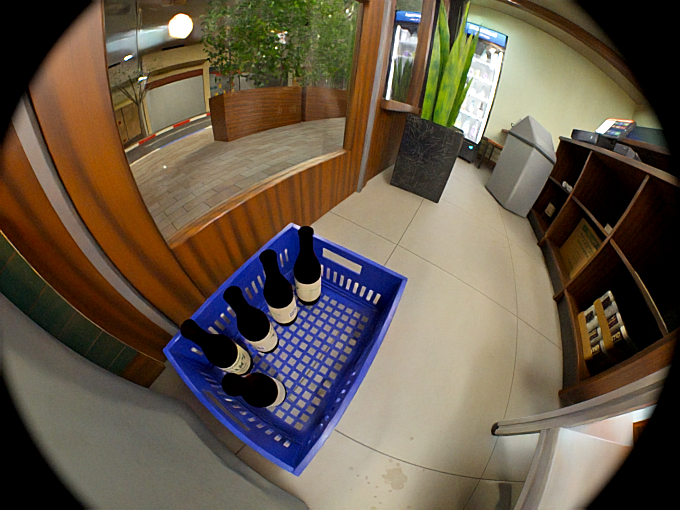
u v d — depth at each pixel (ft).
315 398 1.134
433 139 2.371
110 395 0.245
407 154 2.765
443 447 0.821
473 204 3.404
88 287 0.388
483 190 4.234
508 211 3.673
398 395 1.166
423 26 1.629
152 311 0.842
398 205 2.862
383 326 0.986
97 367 0.273
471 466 0.619
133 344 0.737
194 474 0.288
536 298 1.820
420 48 2.145
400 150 2.776
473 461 0.650
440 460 0.741
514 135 2.718
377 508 0.494
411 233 2.424
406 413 1.064
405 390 1.191
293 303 1.277
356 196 2.905
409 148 2.676
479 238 2.575
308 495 0.584
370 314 1.614
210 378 0.973
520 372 1.148
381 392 1.185
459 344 1.443
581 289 1.255
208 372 1.059
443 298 1.781
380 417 1.052
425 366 1.320
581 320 1.035
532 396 0.911
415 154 2.697
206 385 0.796
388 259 2.077
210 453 0.542
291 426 0.963
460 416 0.987
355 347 1.411
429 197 3.082
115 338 0.586
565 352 1.084
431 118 2.480
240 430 0.565
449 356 1.370
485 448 0.706
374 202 2.838
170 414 0.576
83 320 0.349
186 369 0.749
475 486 0.446
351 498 0.578
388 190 3.168
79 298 0.328
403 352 1.406
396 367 1.321
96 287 0.442
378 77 1.606
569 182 2.157
